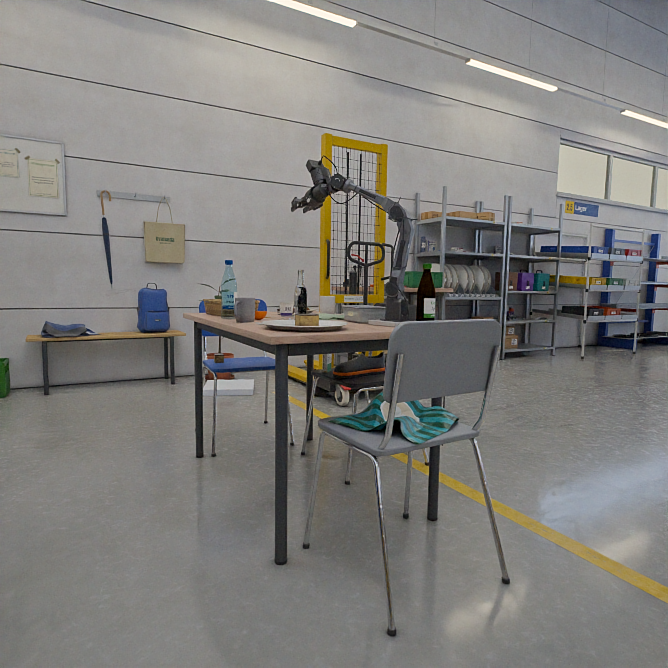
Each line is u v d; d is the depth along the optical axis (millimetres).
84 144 4057
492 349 1420
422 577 1487
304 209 2106
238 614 1308
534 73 6536
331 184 1887
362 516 1875
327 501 2001
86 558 1561
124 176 4228
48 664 1127
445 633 1248
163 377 4572
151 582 1441
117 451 2553
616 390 4304
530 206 6752
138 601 1355
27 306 3972
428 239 5932
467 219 5524
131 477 2215
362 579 1472
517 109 6447
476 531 1773
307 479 2224
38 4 3810
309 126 5025
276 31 4757
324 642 1210
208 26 4444
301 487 2135
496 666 1142
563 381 4686
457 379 1373
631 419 3345
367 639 1223
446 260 6105
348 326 1786
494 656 1173
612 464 2477
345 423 1518
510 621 1297
